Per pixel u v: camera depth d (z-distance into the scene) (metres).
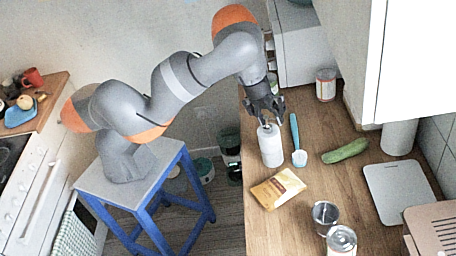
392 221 0.973
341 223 1.021
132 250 2.072
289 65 1.405
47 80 2.007
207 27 1.857
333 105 1.368
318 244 0.992
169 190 2.430
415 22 0.454
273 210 1.098
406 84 0.526
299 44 1.339
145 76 2.078
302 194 1.117
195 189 1.925
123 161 1.524
